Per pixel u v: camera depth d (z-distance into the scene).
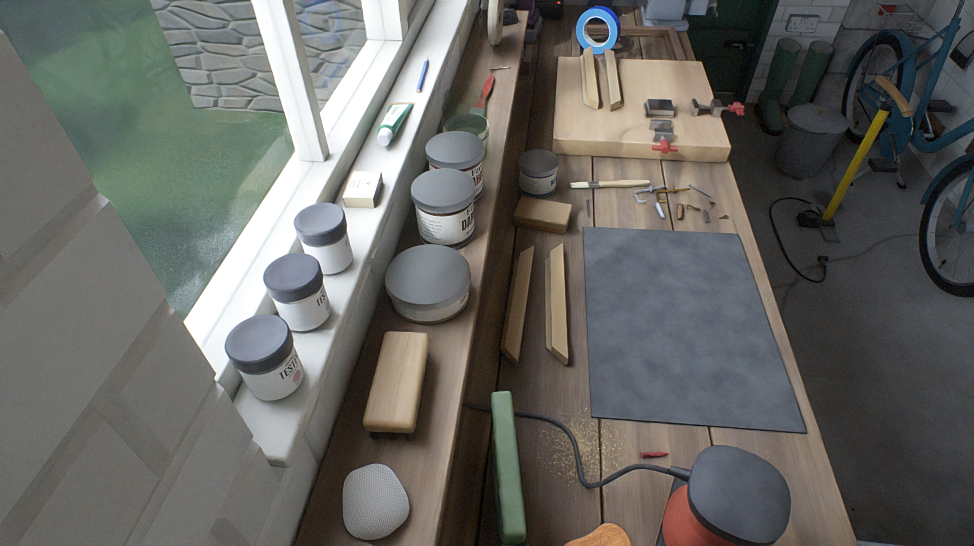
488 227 0.778
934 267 2.156
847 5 2.768
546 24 1.720
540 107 1.357
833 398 1.805
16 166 0.209
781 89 2.926
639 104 1.279
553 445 0.728
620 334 0.853
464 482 0.694
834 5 2.776
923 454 1.666
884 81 2.040
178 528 0.325
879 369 1.881
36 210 0.219
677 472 0.581
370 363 0.616
